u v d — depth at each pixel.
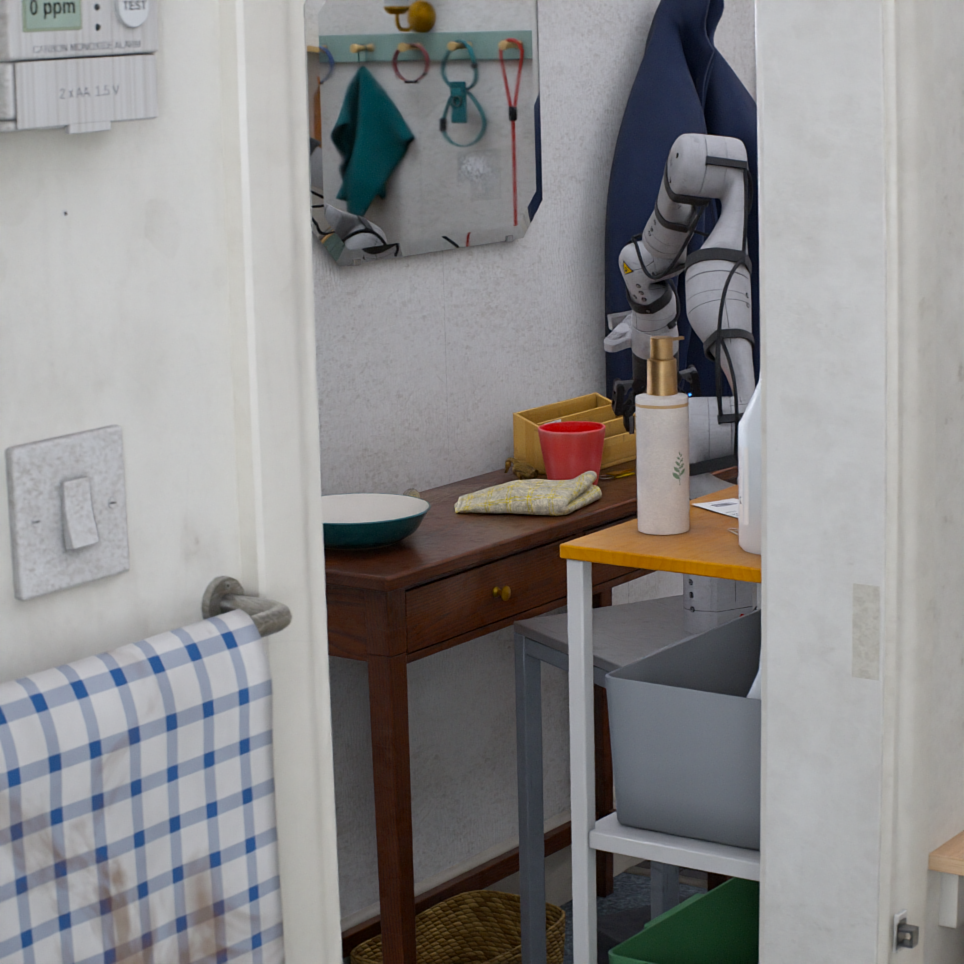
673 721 2.538
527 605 3.593
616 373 4.238
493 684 4.097
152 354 1.393
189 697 1.331
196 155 1.406
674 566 2.454
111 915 1.294
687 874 4.445
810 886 2.301
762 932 2.348
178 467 1.420
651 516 2.558
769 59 2.171
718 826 2.534
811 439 2.217
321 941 1.546
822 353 2.194
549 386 4.149
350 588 3.363
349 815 3.808
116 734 1.284
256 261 1.433
